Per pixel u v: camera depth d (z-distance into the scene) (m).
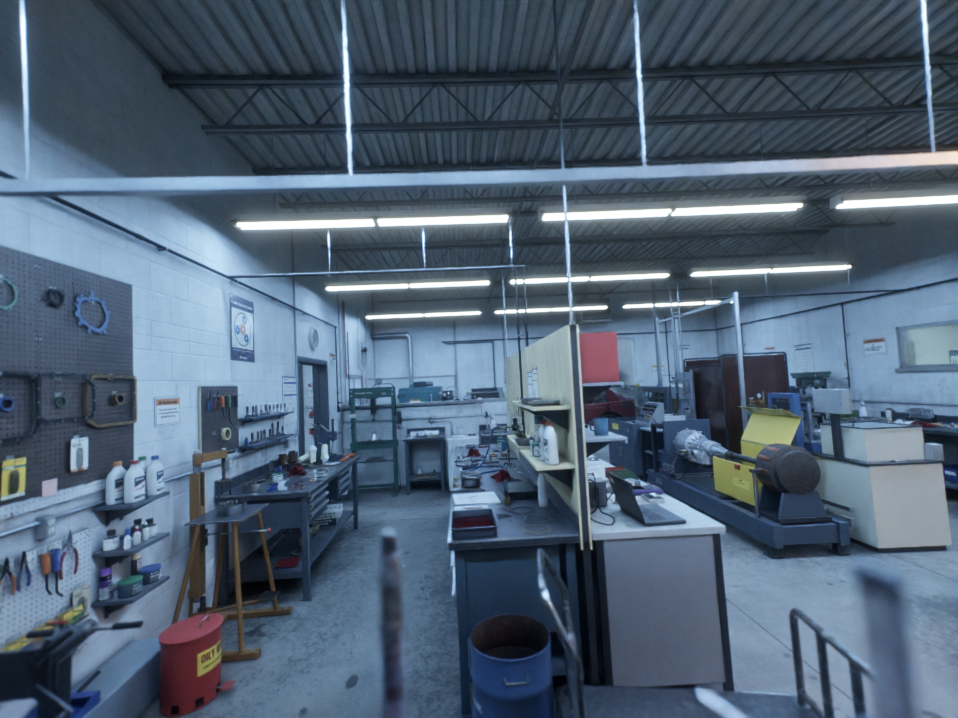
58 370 2.292
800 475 4.121
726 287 10.626
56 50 2.426
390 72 3.335
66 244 2.400
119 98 2.847
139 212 2.954
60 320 2.317
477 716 1.994
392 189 1.597
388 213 3.851
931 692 2.378
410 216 3.831
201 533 3.194
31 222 2.218
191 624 2.597
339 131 3.368
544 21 2.942
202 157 3.730
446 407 7.667
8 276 2.073
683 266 9.801
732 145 4.675
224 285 3.959
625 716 1.873
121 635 2.660
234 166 4.264
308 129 3.324
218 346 3.814
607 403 12.534
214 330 3.762
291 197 5.369
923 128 4.602
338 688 2.570
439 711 2.349
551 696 2.002
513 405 5.023
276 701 2.498
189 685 2.466
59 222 2.368
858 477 4.226
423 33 3.037
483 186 1.608
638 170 1.605
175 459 3.188
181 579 3.210
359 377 9.057
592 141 4.431
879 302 6.898
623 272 6.477
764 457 4.270
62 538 2.302
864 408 6.824
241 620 2.945
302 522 3.693
